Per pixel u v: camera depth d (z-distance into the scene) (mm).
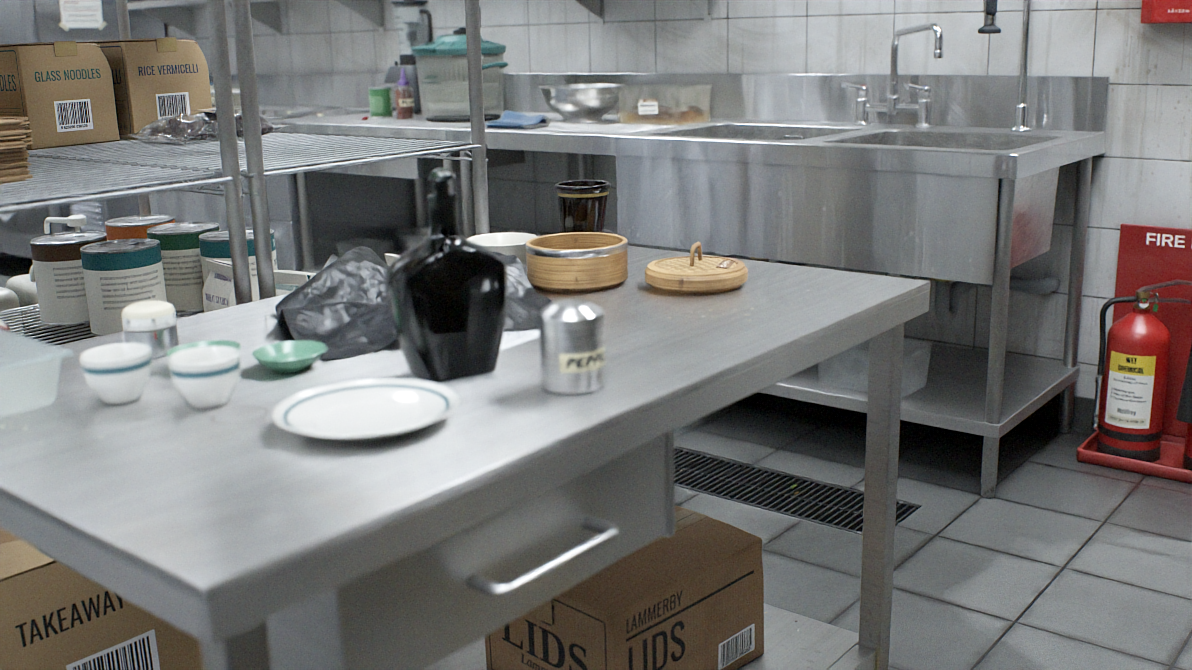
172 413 1181
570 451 1095
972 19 3362
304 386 1262
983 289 3515
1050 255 3364
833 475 3113
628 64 4176
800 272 1779
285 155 1949
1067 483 3009
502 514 1059
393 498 949
